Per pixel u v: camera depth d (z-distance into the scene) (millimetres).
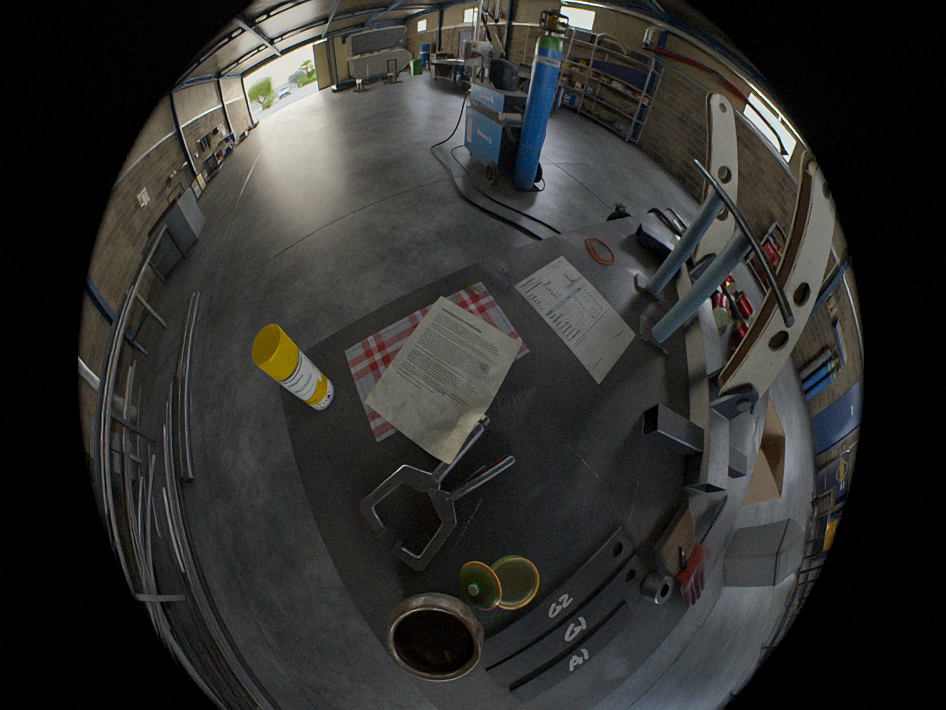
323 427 439
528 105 1299
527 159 1703
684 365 557
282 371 303
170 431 902
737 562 696
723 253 291
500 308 569
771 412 722
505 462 425
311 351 498
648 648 259
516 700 236
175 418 939
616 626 298
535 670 273
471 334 535
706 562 335
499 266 620
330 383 457
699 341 516
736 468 380
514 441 458
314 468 407
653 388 520
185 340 1198
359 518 383
